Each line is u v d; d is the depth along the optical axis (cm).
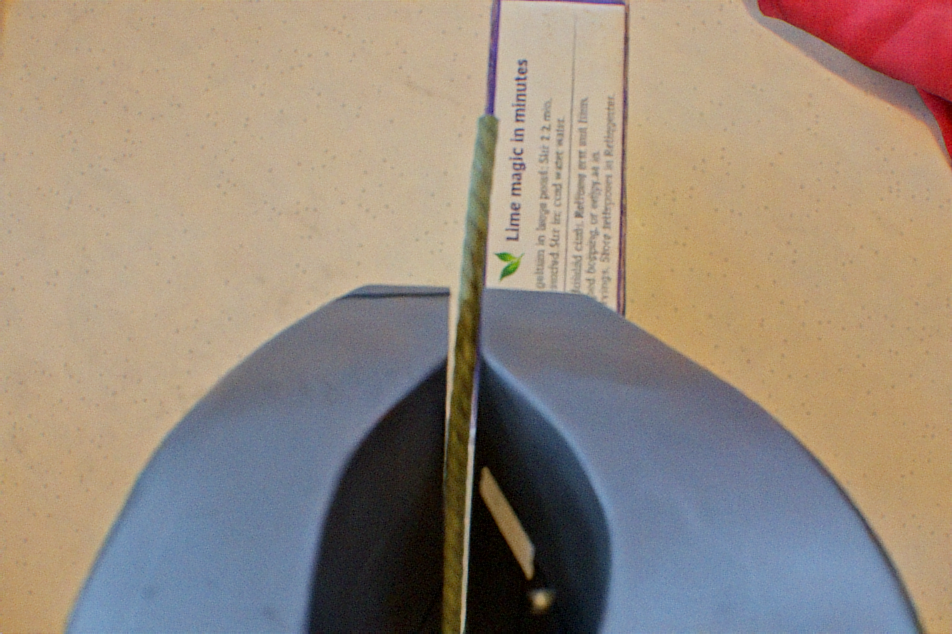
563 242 15.2
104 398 21.8
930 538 22.7
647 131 22.6
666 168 22.6
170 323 21.9
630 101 22.6
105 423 21.8
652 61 22.7
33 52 21.9
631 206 22.5
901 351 22.8
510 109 15.2
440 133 22.4
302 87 22.2
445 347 9.3
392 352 9.0
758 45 22.8
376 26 22.4
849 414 22.6
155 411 21.9
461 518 12.9
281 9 22.3
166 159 22.0
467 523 22.1
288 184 22.2
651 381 8.9
